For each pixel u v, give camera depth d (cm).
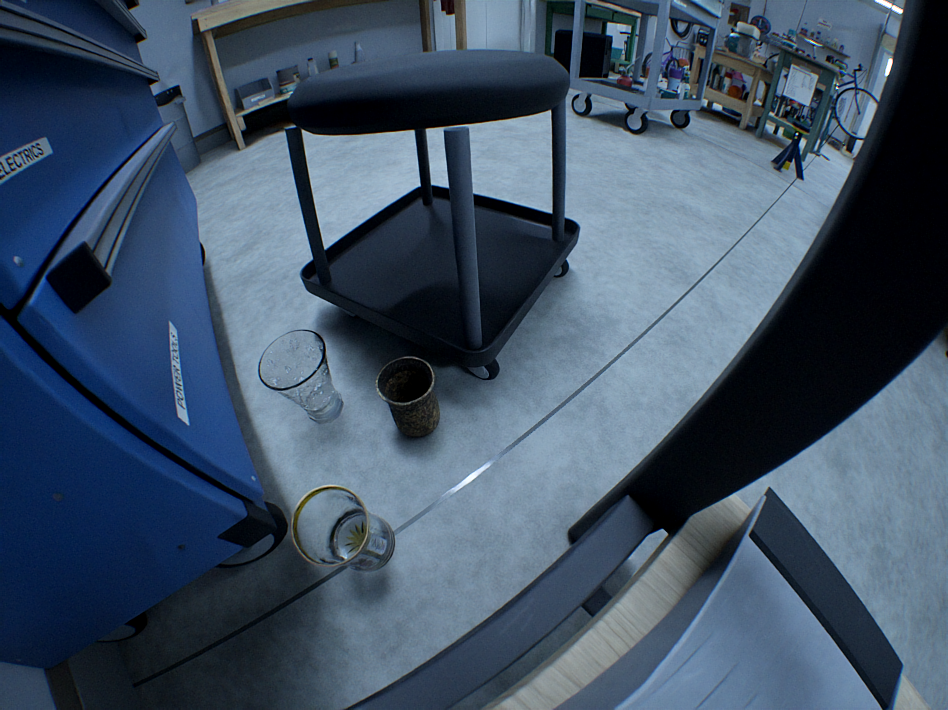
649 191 91.2
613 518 20.1
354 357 54.0
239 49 134.6
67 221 9.4
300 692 24.9
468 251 33.9
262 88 157.5
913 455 35.9
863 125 246.0
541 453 44.0
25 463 6.6
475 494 40.9
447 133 25.3
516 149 109.9
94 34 10.1
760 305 61.2
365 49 190.1
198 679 23.0
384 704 13.2
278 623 30.0
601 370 51.7
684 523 17.9
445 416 47.5
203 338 29.6
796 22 223.9
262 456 43.4
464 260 34.6
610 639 14.2
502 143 114.3
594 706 10.0
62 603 9.6
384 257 57.2
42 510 7.8
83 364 9.1
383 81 22.5
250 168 122.0
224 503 18.7
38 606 7.6
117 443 10.8
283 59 159.9
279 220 84.9
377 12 170.6
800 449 9.4
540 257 56.2
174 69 113.9
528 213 62.4
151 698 18.6
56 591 9.1
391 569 35.2
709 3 82.5
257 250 76.0
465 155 26.8
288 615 30.8
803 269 7.4
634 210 82.8
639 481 19.5
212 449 19.1
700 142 138.0
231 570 33.2
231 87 150.7
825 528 32.9
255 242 78.6
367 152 114.6
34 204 6.3
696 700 10.9
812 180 132.9
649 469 18.1
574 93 195.0
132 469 12.0
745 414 11.1
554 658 14.2
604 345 54.7
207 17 80.7
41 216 6.9
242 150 148.5
